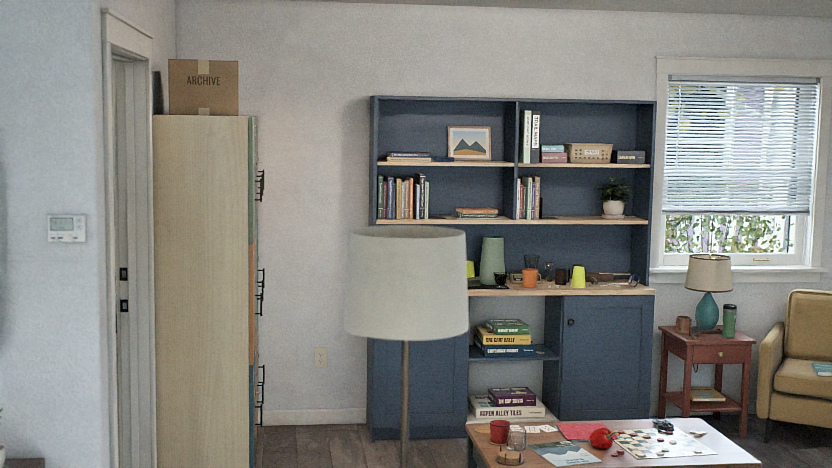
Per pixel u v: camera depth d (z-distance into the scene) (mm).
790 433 5863
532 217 5661
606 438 4120
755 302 6162
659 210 5995
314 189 5734
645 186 5764
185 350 4528
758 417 6168
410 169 5768
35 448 3203
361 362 5890
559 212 5912
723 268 5741
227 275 4513
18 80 3064
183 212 4454
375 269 2420
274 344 5811
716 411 5723
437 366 5559
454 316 2459
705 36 5922
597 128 5881
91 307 3173
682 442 4241
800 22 5986
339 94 5689
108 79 3248
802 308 5831
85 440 3221
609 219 5745
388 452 5421
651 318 5677
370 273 2428
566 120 5851
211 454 4600
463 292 2496
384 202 5564
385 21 5673
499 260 5669
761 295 6162
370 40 5675
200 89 4502
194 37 5550
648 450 4132
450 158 5603
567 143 5822
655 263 6032
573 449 4126
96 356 3194
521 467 3916
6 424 3183
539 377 6016
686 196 6038
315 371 5861
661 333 6108
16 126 3079
